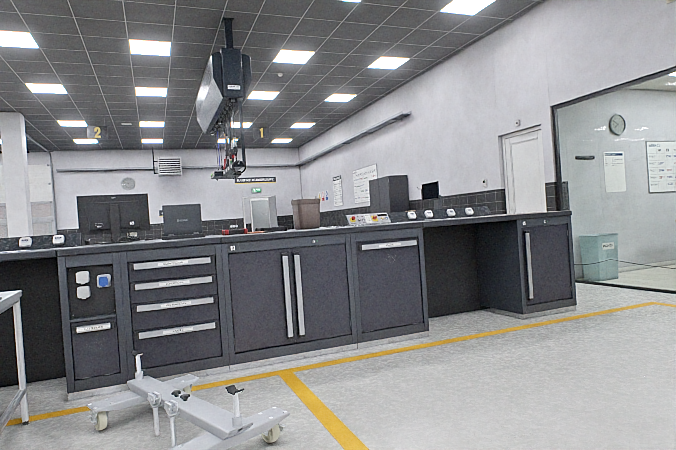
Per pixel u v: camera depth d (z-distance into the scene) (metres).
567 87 6.304
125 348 3.249
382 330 3.962
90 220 3.905
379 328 3.964
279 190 17.442
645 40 5.288
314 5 6.200
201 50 7.479
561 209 6.586
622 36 5.537
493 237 4.819
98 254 3.199
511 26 7.176
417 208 10.068
